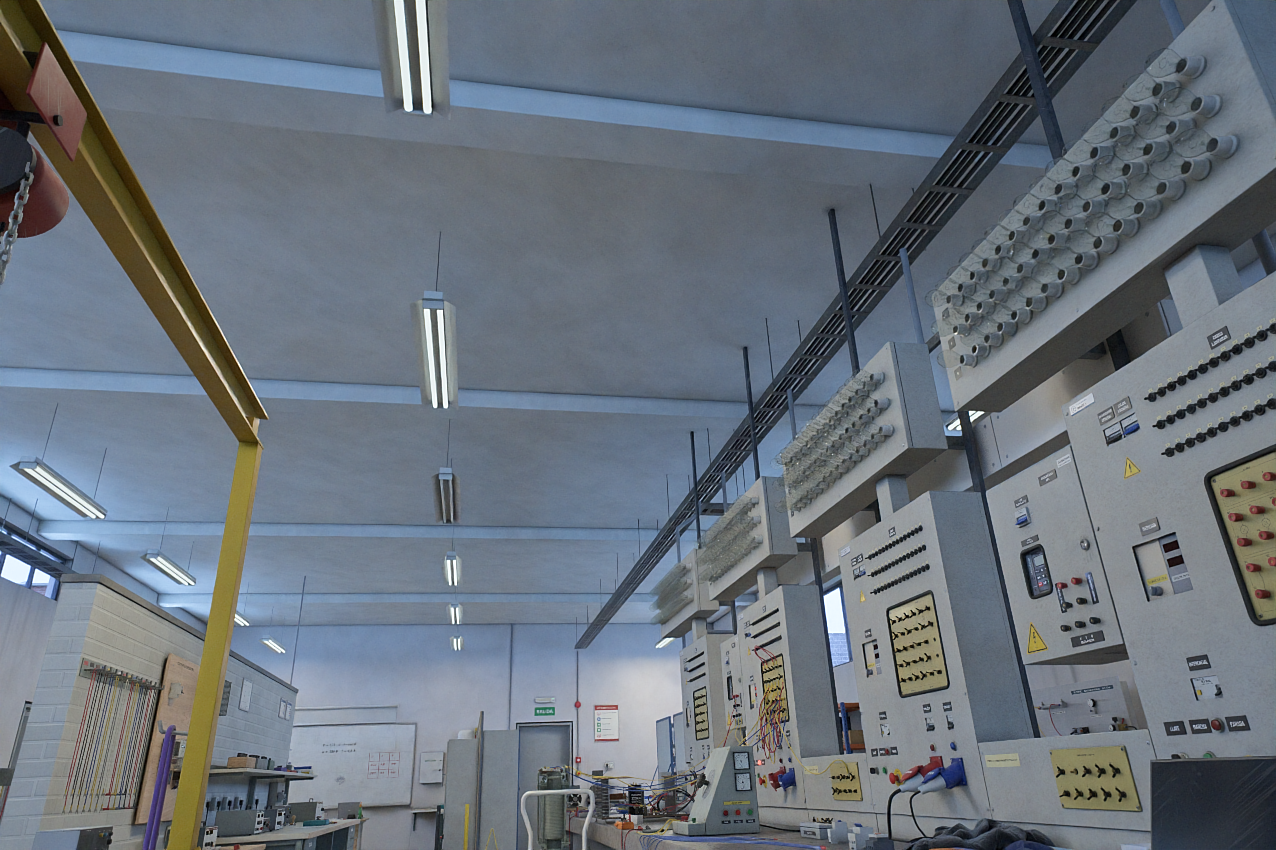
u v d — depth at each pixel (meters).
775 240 4.614
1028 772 2.355
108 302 4.957
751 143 3.703
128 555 9.996
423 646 14.722
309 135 3.760
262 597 12.103
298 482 7.907
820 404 6.682
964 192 3.511
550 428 6.933
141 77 3.261
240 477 2.733
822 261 4.820
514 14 3.211
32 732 3.755
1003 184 4.033
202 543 9.658
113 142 1.663
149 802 4.731
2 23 1.280
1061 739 2.230
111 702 4.139
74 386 5.671
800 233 4.563
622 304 5.172
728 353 5.821
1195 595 1.838
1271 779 1.400
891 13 3.273
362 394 6.025
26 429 6.573
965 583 2.805
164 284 1.931
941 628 2.811
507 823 11.030
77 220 4.258
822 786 3.704
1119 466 2.064
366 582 11.766
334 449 7.183
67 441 6.817
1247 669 1.712
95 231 4.343
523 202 4.235
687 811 6.453
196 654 5.509
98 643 4.081
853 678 9.935
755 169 3.862
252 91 3.339
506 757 11.344
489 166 3.983
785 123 3.744
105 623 4.145
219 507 8.495
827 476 3.577
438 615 14.196
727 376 6.154
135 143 3.776
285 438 6.923
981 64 3.527
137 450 7.043
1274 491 1.673
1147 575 1.980
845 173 3.912
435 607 13.566
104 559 10.115
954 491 2.941
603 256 4.693
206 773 2.411
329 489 8.121
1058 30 2.780
